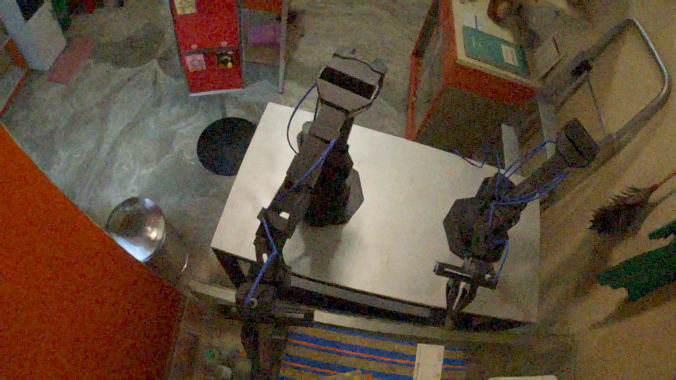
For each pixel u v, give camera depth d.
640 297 0.687
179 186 1.898
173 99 2.160
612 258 0.852
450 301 0.756
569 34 1.256
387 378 0.754
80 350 0.529
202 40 1.212
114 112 2.050
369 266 0.913
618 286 0.708
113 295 0.680
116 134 1.980
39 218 0.406
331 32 2.647
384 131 2.273
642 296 0.680
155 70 2.253
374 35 2.704
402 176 1.052
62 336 0.469
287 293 1.522
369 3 2.911
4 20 1.595
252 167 0.994
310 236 0.928
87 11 2.494
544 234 1.271
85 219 0.546
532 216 1.058
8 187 0.327
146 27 2.449
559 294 1.073
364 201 0.997
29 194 0.377
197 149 2.007
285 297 1.512
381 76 0.617
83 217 0.538
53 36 2.038
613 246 0.861
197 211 1.851
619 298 0.772
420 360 0.782
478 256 0.749
